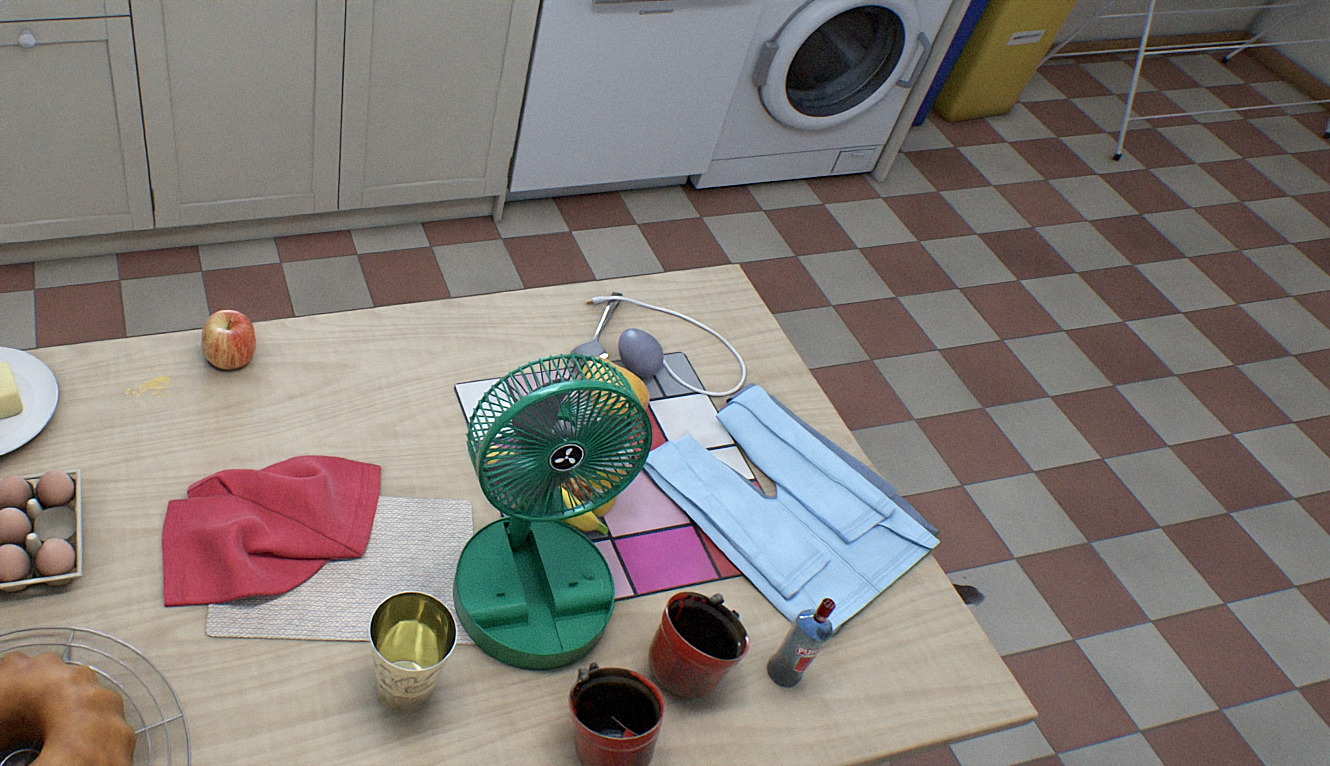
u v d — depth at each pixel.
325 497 1.355
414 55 2.548
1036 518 2.477
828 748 1.232
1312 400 2.843
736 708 1.255
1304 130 3.805
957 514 2.462
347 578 1.320
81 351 1.533
